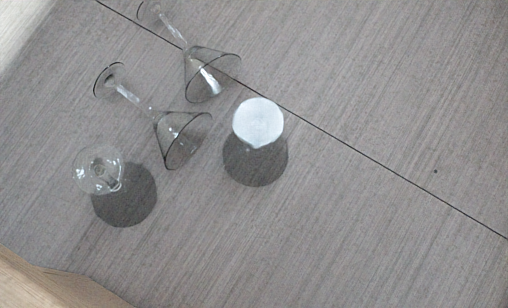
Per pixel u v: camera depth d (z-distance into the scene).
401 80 1.034
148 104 1.010
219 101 1.014
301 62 1.037
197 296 0.930
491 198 0.984
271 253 0.951
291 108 1.015
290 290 0.936
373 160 0.999
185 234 0.955
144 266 0.940
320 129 1.010
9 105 1.002
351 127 1.009
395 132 1.009
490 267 0.954
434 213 0.974
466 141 1.008
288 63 1.036
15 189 0.965
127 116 1.003
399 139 1.006
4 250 0.242
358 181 0.985
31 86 1.012
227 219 0.963
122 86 1.017
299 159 0.992
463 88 1.033
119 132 0.995
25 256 0.938
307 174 0.986
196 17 1.054
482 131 1.014
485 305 0.938
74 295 0.244
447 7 1.074
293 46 1.044
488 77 1.040
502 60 1.050
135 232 0.953
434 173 0.992
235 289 0.935
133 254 0.944
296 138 1.001
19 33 1.038
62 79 1.017
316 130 1.006
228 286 0.935
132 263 0.940
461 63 1.046
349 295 0.937
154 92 1.015
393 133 1.008
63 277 0.747
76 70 1.022
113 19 1.049
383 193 0.981
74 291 0.691
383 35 1.055
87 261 0.939
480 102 1.028
